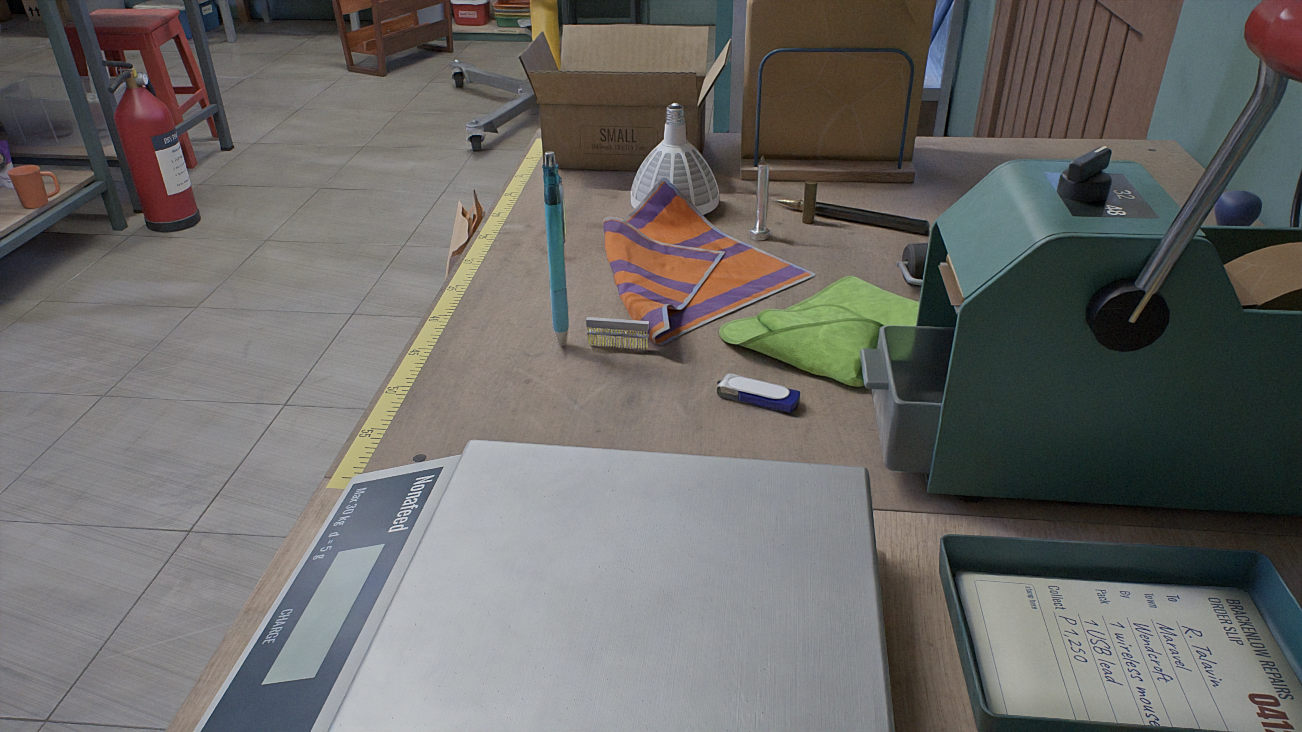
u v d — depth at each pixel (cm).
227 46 472.7
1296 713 42.8
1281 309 50.2
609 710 37.4
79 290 256.5
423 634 40.8
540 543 45.4
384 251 274.6
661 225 87.9
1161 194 50.3
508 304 76.5
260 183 319.9
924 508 55.1
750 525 46.3
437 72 430.7
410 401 65.1
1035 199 50.3
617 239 83.5
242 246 278.6
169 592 162.9
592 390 65.9
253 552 170.8
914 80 93.5
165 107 276.6
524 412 63.8
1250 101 41.5
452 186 315.7
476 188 314.0
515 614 41.7
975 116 203.7
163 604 160.7
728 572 43.6
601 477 49.5
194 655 151.4
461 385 66.7
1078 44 146.5
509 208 92.8
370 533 49.3
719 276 79.8
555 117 98.5
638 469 50.0
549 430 62.0
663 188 87.8
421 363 69.1
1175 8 109.8
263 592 50.3
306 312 245.1
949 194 94.1
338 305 247.6
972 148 104.8
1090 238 46.3
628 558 44.5
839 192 95.0
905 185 96.2
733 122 234.7
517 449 51.6
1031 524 53.9
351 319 241.4
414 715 37.4
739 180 98.1
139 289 256.6
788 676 38.7
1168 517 54.3
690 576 43.4
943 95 226.1
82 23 270.7
